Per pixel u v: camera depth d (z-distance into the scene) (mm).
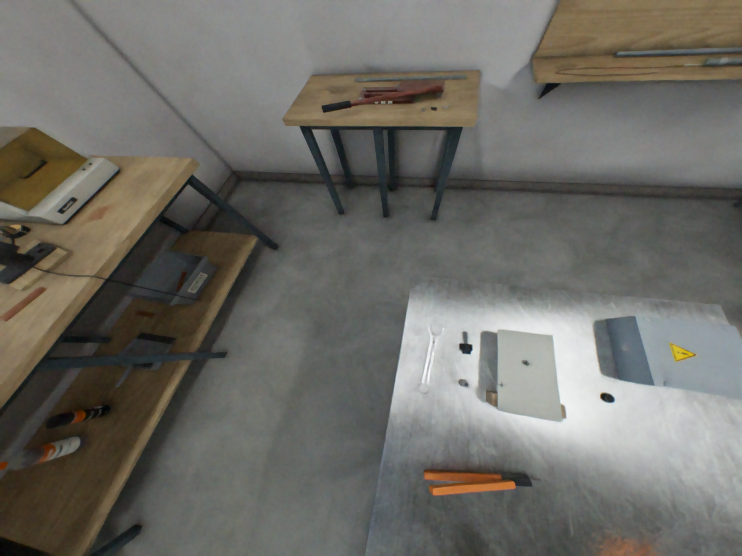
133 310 1466
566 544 422
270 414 1283
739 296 1354
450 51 1071
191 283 1385
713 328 493
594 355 558
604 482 455
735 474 445
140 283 1374
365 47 1101
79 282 736
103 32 1191
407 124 1015
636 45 954
